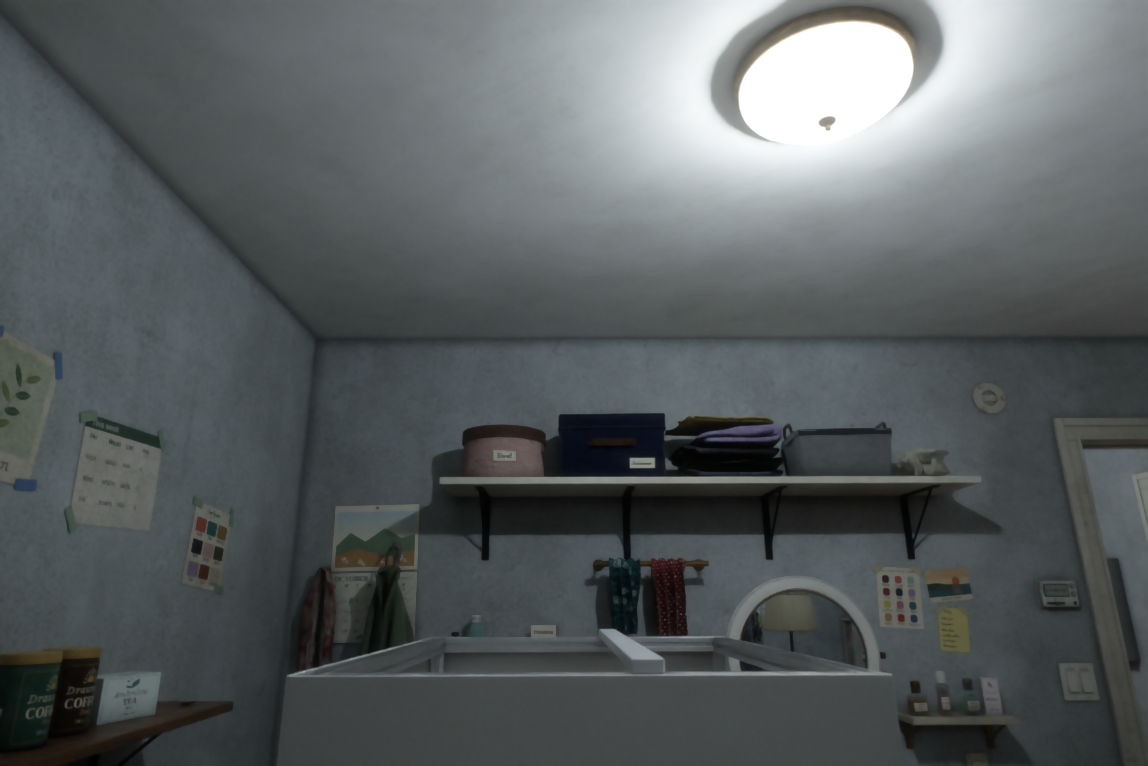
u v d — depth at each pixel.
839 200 1.809
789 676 0.763
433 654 1.417
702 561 2.413
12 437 1.250
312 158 1.632
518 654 1.570
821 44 1.229
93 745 1.131
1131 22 1.253
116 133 1.541
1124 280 2.266
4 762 0.992
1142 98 1.444
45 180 1.332
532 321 2.585
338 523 2.552
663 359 2.736
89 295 1.453
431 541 2.537
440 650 1.495
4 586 1.234
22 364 1.273
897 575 2.501
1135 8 1.224
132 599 1.593
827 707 0.755
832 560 2.517
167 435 1.733
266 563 2.294
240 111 1.475
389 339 2.759
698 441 2.421
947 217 1.890
